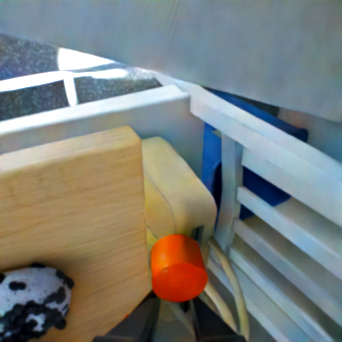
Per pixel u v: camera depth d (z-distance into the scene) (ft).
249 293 2.339
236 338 0.525
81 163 0.837
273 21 1.186
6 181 0.773
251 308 2.315
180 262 0.637
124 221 1.011
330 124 3.402
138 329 0.603
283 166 1.611
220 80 1.218
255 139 1.708
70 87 2.534
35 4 0.833
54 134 1.796
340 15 1.314
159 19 0.999
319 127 3.546
